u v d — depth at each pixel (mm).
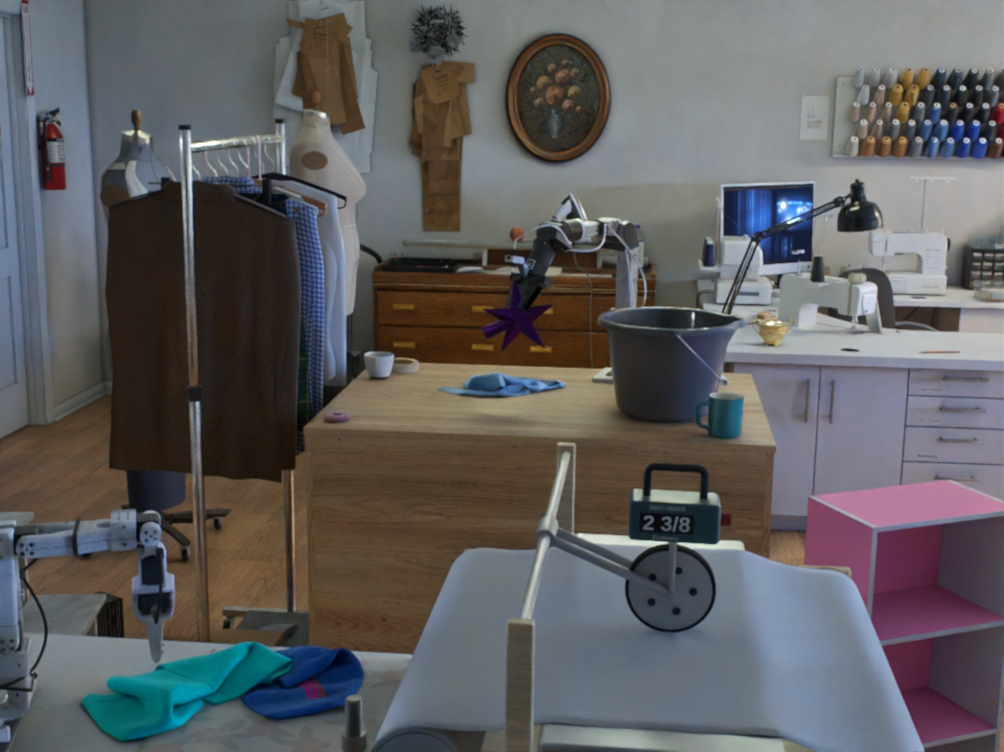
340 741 1618
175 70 7082
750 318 5771
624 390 3243
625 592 1423
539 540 1385
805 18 6678
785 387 5092
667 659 1358
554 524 1428
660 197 6940
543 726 1213
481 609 1521
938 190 6779
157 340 3263
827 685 1345
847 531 2860
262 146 7115
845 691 1337
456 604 1536
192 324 3137
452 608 1526
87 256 7220
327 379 3772
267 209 3166
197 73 7073
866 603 2814
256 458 3305
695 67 6786
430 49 6783
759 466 3045
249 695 1719
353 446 3143
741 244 6134
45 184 6595
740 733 1200
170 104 7123
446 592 1596
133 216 3197
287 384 3258
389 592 3209
